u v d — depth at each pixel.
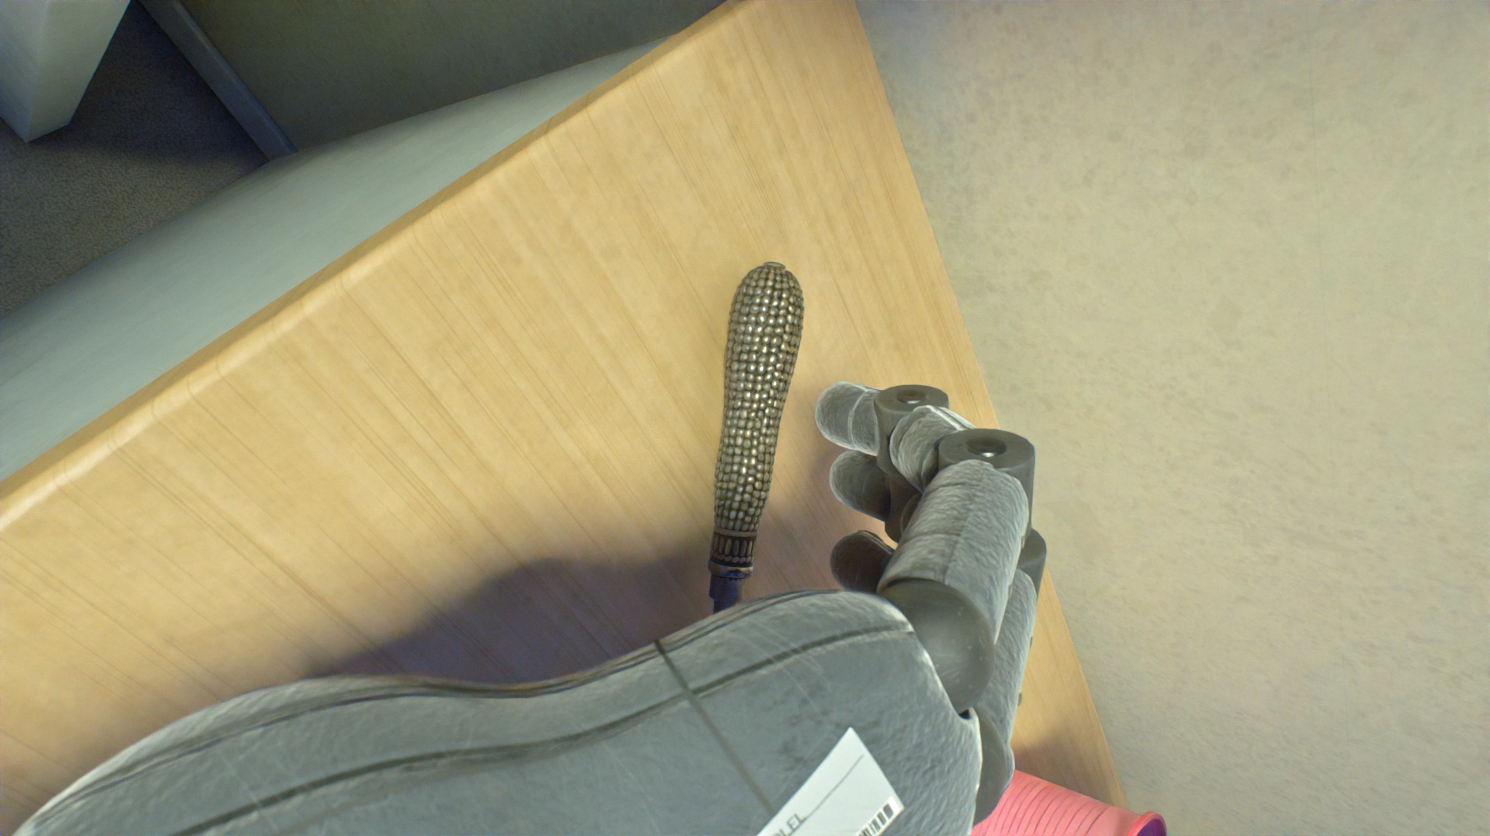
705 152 0.227
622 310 0.216
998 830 0.355
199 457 0.155
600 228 0.208
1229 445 0.319
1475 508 0.270
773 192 0.247
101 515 0.146
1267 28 0.214
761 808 0.083
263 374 0.160
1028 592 0.144
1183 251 0.274
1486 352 0.235
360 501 0.176
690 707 0.084
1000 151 0.293
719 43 0.225
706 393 0.241
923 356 0.314
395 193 0.302
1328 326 0.260
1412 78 0.202
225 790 0.067
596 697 0.085
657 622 0.240
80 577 0.145
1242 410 0.303
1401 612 0.321
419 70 0.535
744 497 0.230
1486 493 0.264
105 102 0.782
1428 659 0.329
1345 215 0.234
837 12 0.255
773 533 0.270
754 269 0.234
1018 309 0.340
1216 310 0.281
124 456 0.147
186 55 0.810
